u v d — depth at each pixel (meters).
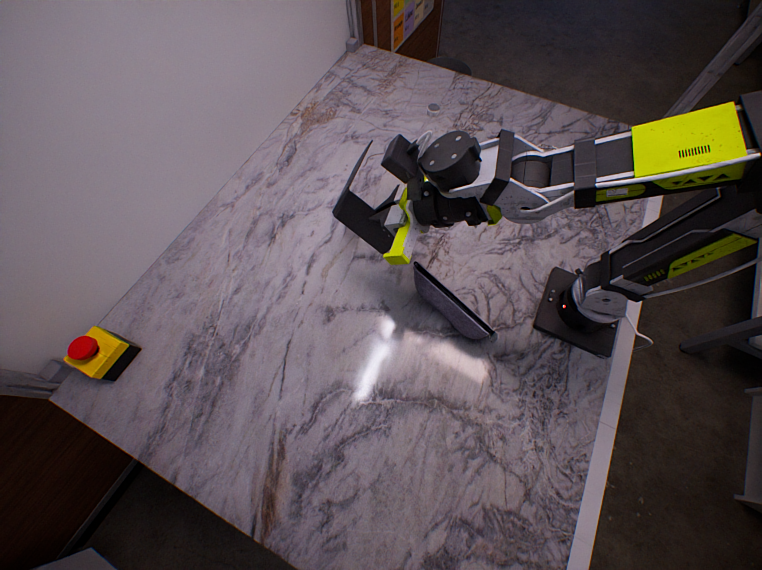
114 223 0.596
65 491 0.923
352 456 0.550
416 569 0.488
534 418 0.574
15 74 0.412
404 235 0.464
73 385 0.599
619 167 0.327
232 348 0.627
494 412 0.578
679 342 1.387
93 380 0.603
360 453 0.552
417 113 0.894
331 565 0.490
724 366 1.345
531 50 2.224
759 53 2.204
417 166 0.414
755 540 1.105
